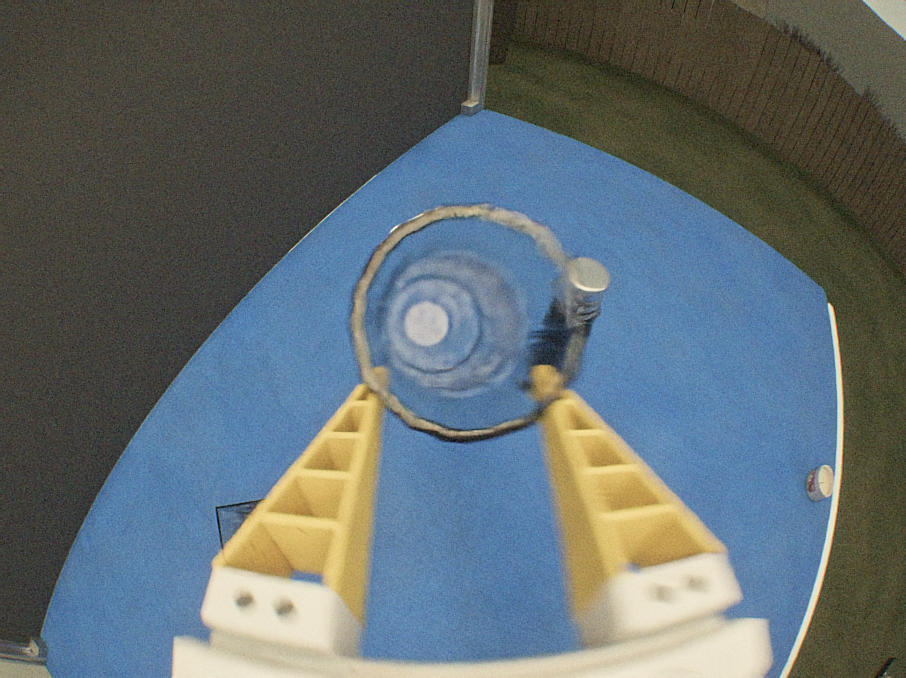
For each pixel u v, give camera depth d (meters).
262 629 0.052
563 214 0.790
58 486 0.357
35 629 0.239
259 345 0.610
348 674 0.055
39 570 0.296
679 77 3.228
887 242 2.451
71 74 0.170
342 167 0.722
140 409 0.513
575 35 3.505
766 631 0.360
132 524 0.438
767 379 0.605
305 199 0.678
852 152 2.189
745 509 0.482
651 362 0.616
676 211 0.837
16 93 0.110
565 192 0.832
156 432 0.521
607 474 0.089
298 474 0.088
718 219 0.844
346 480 0.088
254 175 0.536
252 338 0.616
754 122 3.024
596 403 0.577
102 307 0.380
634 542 0.084
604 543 0.070
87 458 0.416
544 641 0.404
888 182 1.931
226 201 0.513
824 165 2.669
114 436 0.468
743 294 0.713
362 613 0.081
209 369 0.584
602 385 0.593
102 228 0.331
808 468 0.507
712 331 0.656
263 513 0.076
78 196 0.275
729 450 0.535
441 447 0.539
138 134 0.312
